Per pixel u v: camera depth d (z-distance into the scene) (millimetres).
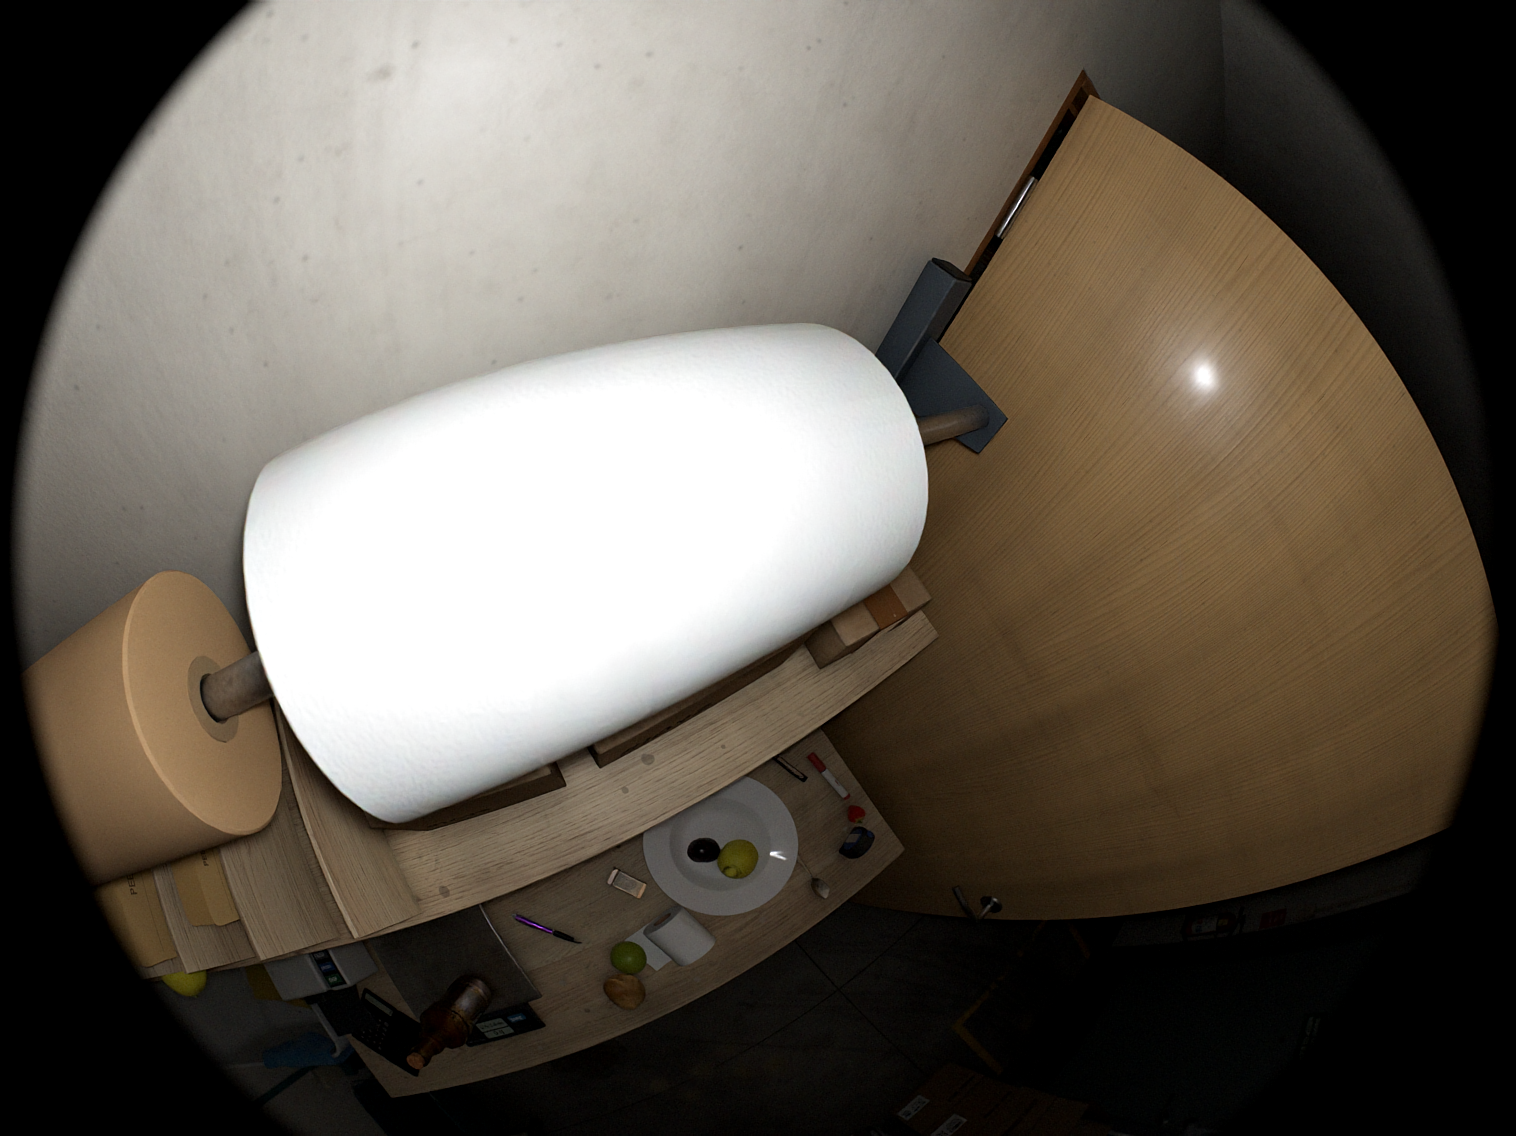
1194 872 327
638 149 187
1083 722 514
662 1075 867
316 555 98
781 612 209
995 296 457
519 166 158
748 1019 1117
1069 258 354
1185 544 350
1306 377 166
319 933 167
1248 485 264
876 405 223
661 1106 757
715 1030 1058
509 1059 376
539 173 169
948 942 1460
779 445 189
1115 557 436
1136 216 260
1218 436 283
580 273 246
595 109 150
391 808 120
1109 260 315
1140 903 409
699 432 173
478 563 127
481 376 166
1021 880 654
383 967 392
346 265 134
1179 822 367
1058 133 1053
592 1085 754
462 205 157
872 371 232
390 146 99
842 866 838
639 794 417
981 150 282
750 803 837
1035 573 543
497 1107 527
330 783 238
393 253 151
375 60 53
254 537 86
